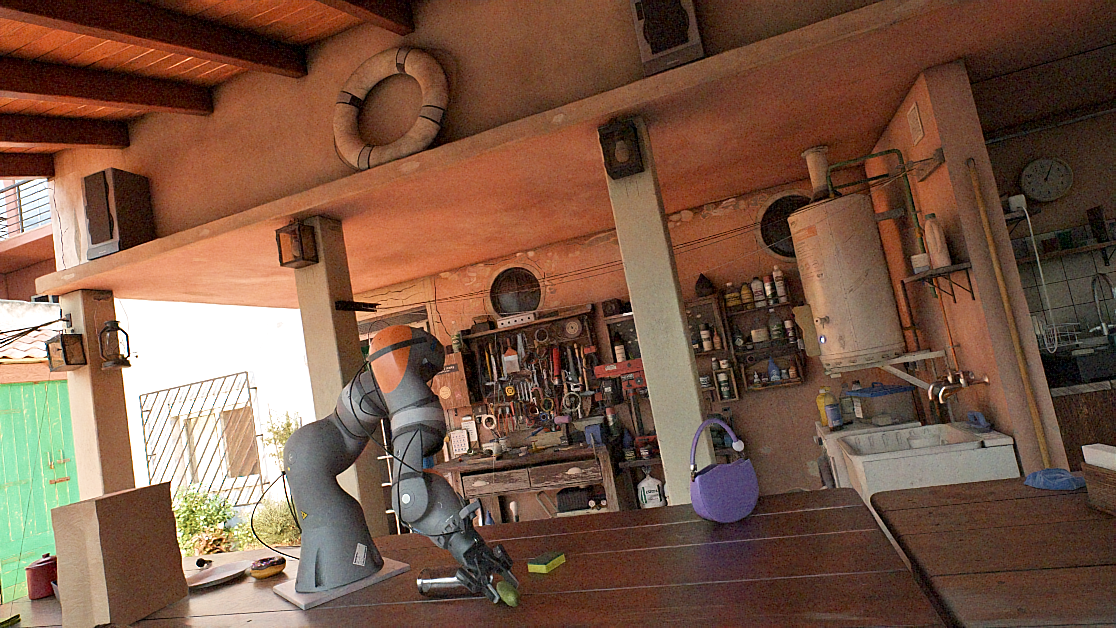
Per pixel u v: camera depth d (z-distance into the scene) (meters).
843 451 2.849
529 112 2.726
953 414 3.126
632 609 1.146
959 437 2.696
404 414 1.484
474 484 4.048
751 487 1.623
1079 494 1.358
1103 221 3.352
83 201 3.300
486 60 2.802
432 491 1.392
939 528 1.309
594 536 1.685
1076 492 1.373
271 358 6.370
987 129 3.617
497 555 1.394
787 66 2.248
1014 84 2.908
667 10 2.300
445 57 2.872
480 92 2.807
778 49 2.166
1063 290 3.531
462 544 1.352
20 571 6.028
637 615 1.115
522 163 2.747
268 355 6.384
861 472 2.577
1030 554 1.099
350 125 2.887
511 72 2.760
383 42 2.986
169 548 1.826
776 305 3.925
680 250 4.253
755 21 2.425
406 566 1.683
